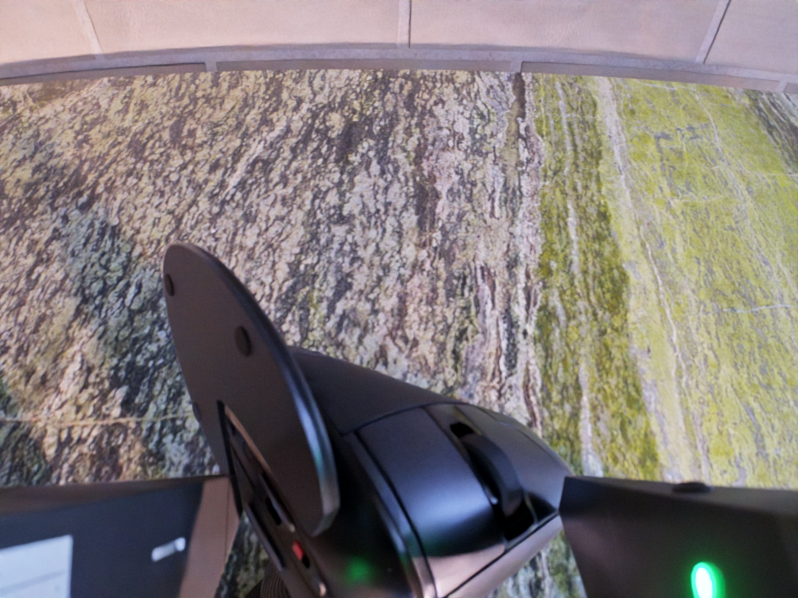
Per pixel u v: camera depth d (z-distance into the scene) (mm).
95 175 489
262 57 692
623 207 471
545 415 349
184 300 125
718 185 495
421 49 686
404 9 643
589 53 687
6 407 342
